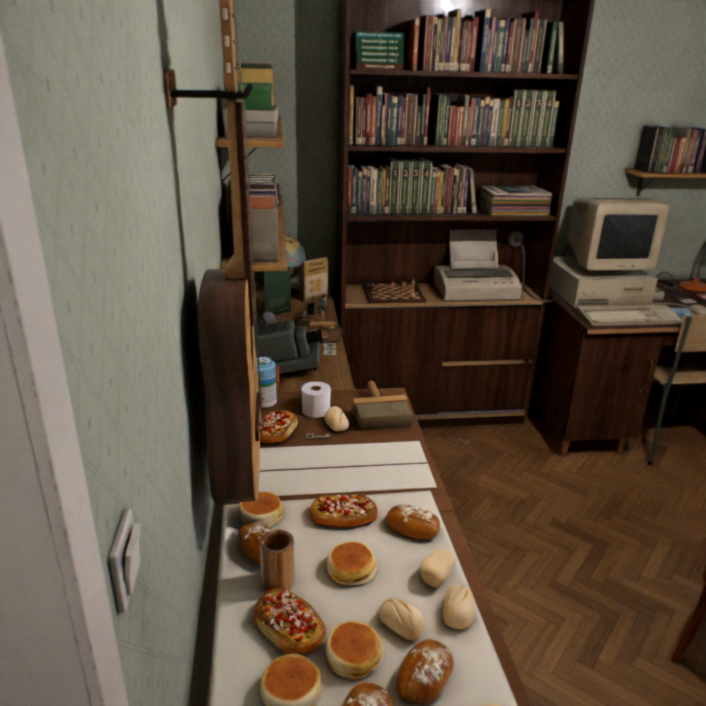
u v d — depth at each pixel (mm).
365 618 1255
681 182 3319
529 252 3316
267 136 2023
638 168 3207
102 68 681
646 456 3231
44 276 464
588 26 2645
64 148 551
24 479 472
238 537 1419
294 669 1103
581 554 2569
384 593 1315
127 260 770
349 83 2903
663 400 3033
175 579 1039
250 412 1235
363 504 1526
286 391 2189
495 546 2600
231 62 1062
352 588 1325
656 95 3113
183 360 1187
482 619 1260
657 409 3680
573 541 2639
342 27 2666
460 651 1189
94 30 654
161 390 963
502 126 2853
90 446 602
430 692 1073
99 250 650
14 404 445
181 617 1087
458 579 1356
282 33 2807
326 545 1441
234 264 1223
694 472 3112
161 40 1046
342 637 1168
